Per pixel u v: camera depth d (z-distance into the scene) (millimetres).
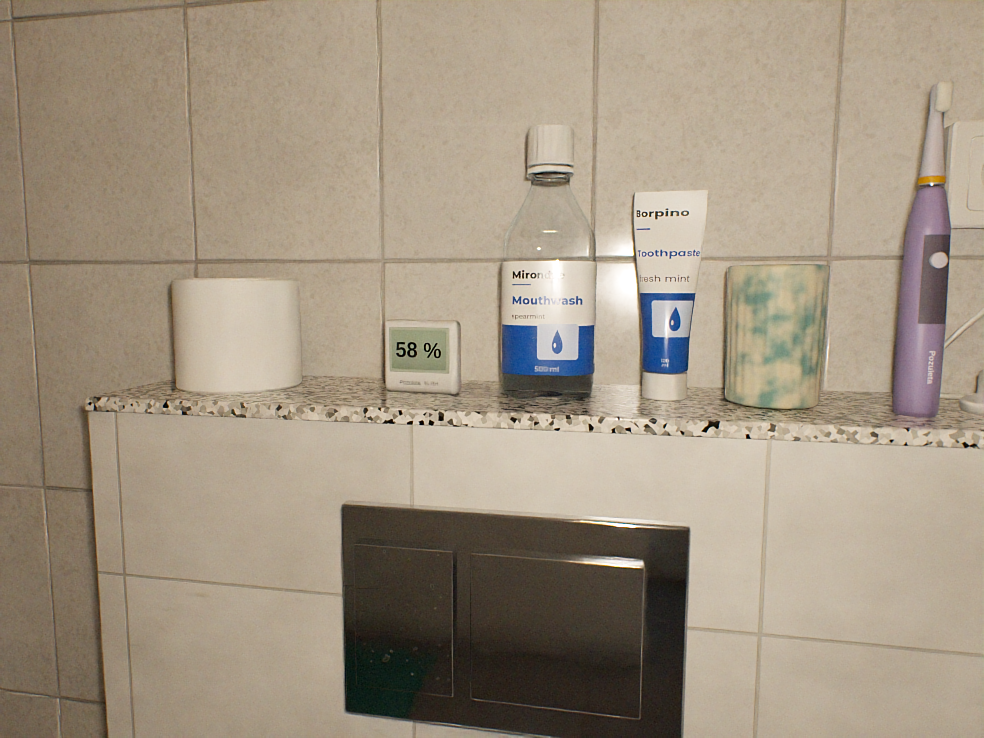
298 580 528
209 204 684
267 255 678
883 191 566
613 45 594
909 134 557
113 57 687
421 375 561
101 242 712
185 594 549
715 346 605
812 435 440
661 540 452
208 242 689
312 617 529
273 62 655
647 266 534
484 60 617
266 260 681
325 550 520
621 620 456
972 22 541
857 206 571
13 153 721
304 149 659
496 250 633
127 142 694
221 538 537
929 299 454
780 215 583
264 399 533
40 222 724
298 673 536
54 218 720
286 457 518
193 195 688
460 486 494
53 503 759
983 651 438
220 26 662
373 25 633
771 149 579
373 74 638
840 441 437
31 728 798
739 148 584
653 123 595
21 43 706
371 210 652
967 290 562
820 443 443
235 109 668
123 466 547
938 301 453
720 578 465
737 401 509
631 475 469
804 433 441
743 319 499
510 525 471
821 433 439
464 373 652
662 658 460
